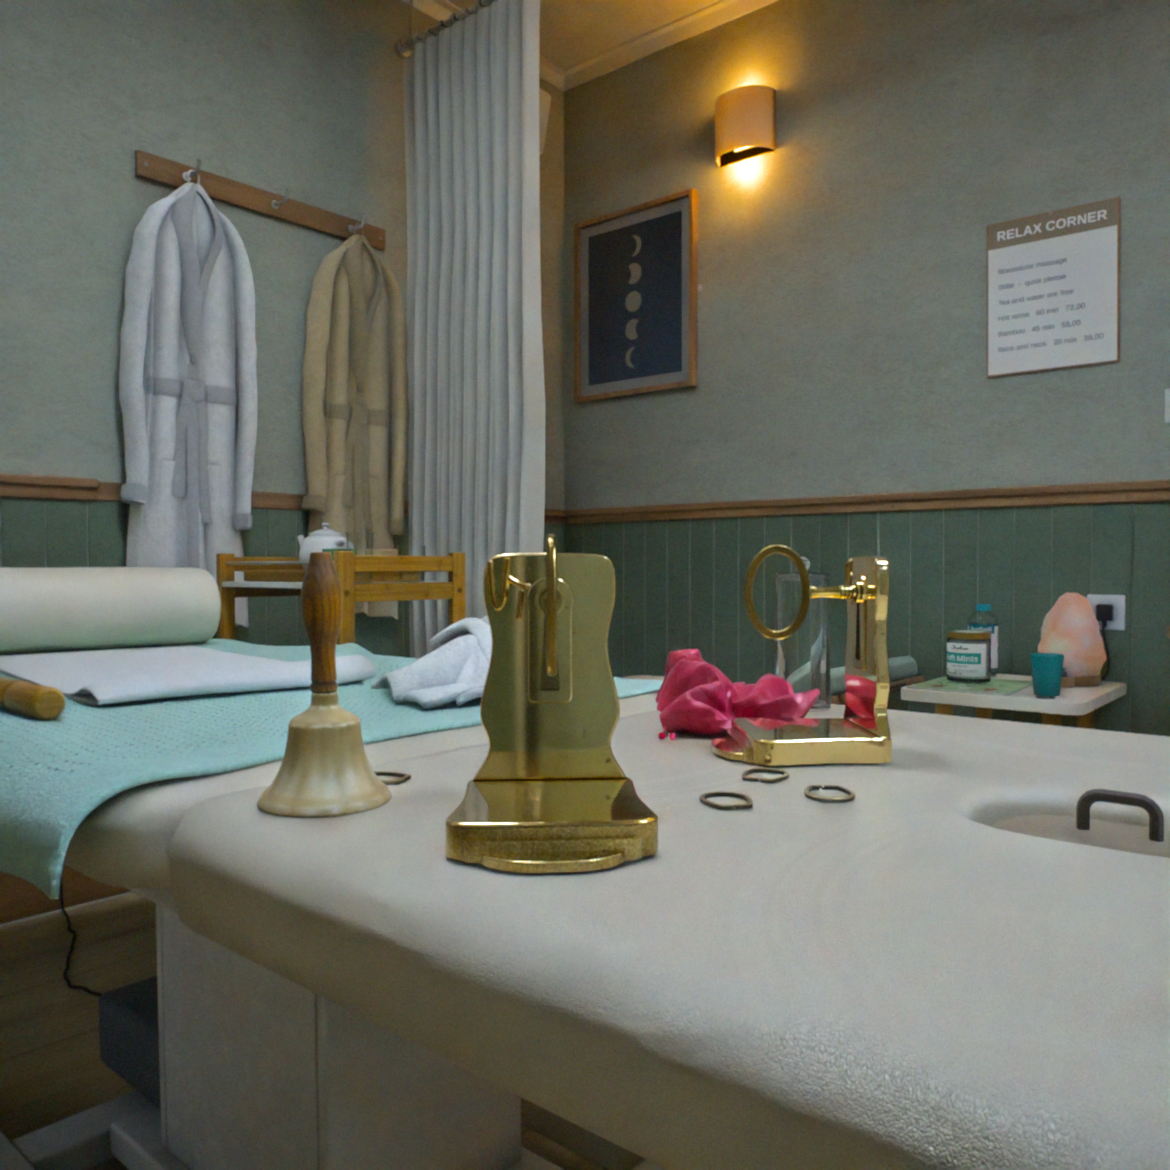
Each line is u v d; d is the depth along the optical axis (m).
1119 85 2.223
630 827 0.484
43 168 2.061
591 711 0.579
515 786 0.561
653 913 0.410
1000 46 2.396
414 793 0.628
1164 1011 0.315
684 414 3.046
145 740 0.796
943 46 2.489
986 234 2.424
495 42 2.447
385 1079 0.931
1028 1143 0.262
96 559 2.160
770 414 2.846
